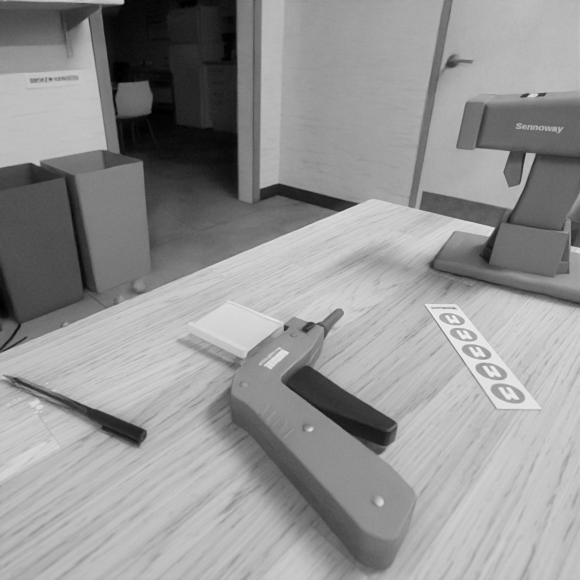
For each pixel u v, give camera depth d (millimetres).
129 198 2183
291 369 298
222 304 416
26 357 353
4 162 2172
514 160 415
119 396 310
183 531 223
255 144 3260
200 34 5878
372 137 2855
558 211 403
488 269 430
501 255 431
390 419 260
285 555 211
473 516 225
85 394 313
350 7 2688
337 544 215
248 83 3096
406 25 2484
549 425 276
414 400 299
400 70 2588
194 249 2720
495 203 2440
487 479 244
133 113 4594
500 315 386
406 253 502
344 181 3120
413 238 539
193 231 2983
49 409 301
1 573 207
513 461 254
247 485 245
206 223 3109
